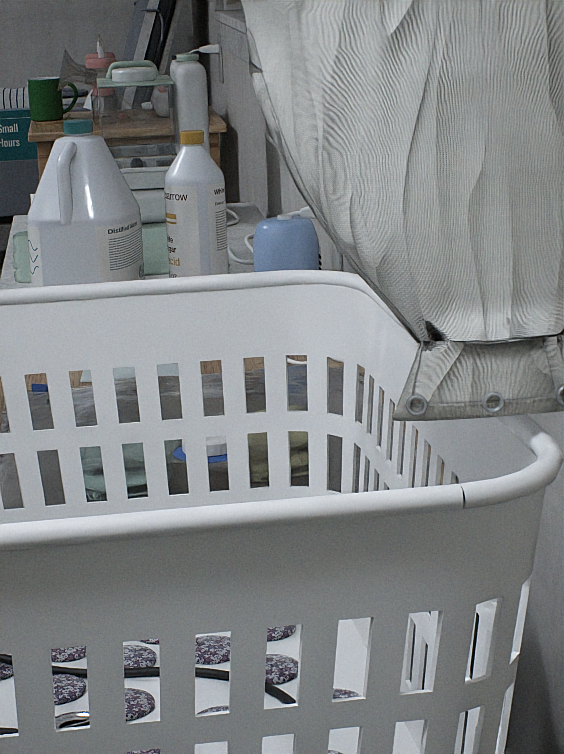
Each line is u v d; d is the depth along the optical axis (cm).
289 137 70.4
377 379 102.5
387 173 68.8
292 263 214.5
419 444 91.9
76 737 66.9
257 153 327.8
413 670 91.7
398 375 97.2
